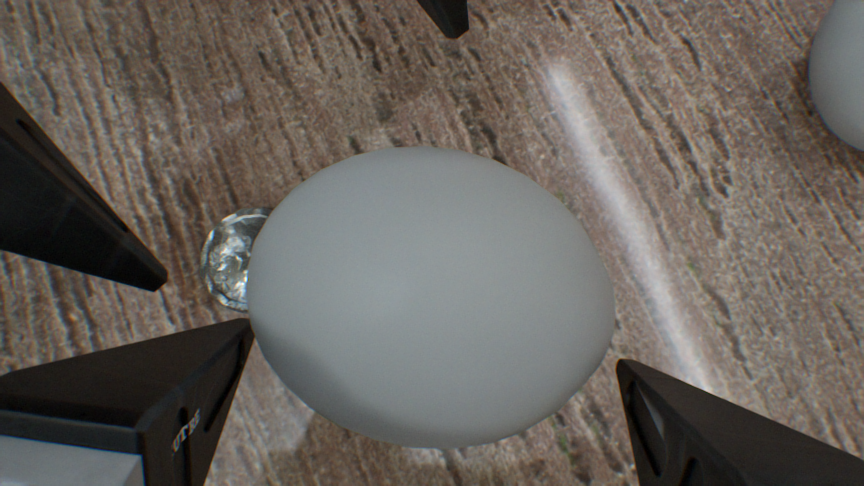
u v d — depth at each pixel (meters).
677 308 0.216
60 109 0.242
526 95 0.237
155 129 0.239
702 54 0.240
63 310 0.222
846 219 0.222
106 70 0.246
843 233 0.221
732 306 0.215
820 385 0.208
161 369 0.103
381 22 0.247
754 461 0.093
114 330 0.220
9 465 0.078
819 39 0.205
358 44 0.245
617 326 0.215
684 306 0.216
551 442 0.206
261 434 0.210
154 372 0.102
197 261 0.225
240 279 0.219
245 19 0.249
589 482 0.203
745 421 0.111
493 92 0.238
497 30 0.245
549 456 0.205
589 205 0.226
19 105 0.110
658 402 0.119
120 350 0.110
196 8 0.251
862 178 0.226
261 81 0.242
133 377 0.098
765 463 0.092
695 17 0.244
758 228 0.222
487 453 0.206
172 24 0.250
